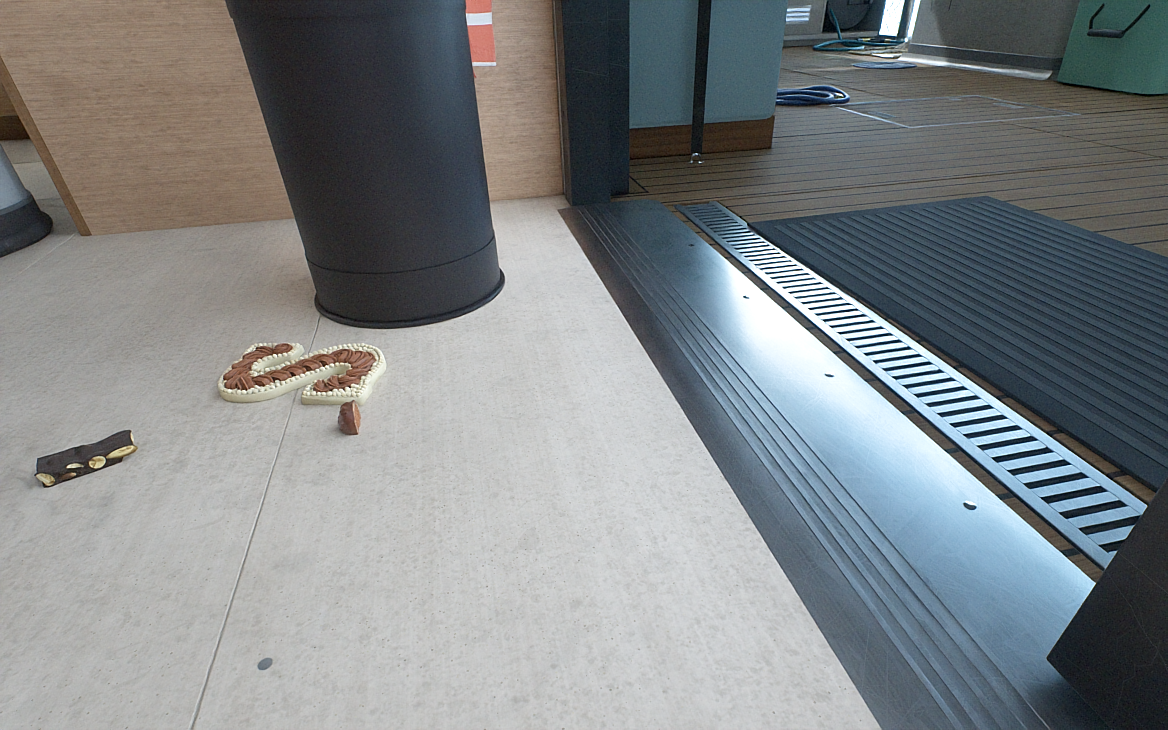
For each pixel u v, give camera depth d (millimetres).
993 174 1187
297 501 467
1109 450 484
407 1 553
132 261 906
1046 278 761
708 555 412
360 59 558
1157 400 538
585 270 834
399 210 638
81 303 784
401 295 686
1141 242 867
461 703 331
